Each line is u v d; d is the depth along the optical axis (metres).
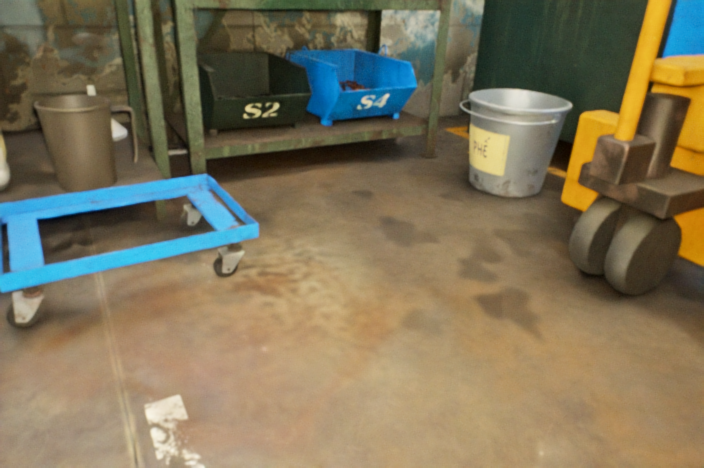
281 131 1.689
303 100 1.615
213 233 1.014
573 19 1.683
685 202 0.968
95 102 1.250
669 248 1.072
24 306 0.899
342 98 1.678
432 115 1.830
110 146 1.222
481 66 2.082
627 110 0.932
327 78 1.702
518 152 1.500
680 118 0.962
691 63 0.945
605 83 1.624
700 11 1.351
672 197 0.940
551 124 1.455
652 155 0.971
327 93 1.721
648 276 1.077
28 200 1.116
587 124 1.273
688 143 1.005
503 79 1.992
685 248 1.116
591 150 1.276
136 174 1.334
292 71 1.713
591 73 1.660
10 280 0.856
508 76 1.967
